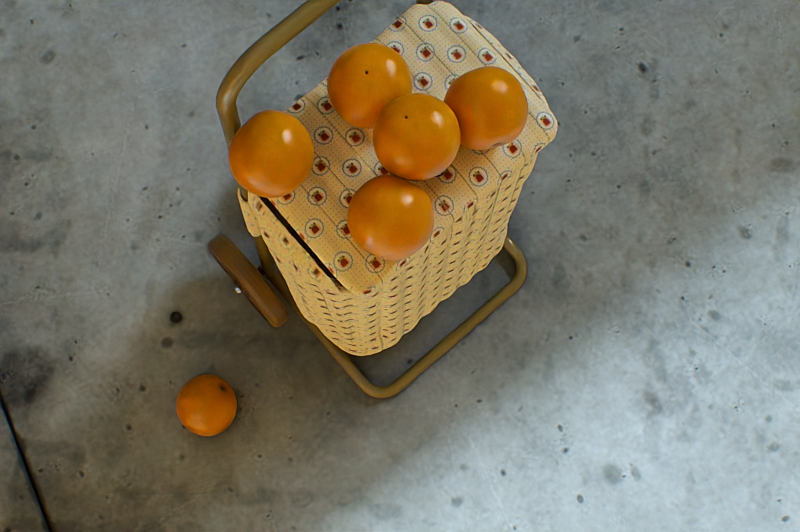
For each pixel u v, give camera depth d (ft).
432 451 5.148
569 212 5.355
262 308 4.916
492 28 5.525
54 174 5.385
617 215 5.353
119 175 5.384
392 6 5.545
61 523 5.085
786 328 5.255
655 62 5.494
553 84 5.473
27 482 5.118
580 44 5.511
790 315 5.266
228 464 5.135
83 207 5.355
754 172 5.393
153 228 5.337
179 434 5.160
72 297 5.275
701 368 5.220
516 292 5.284
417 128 3.412
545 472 5.131
